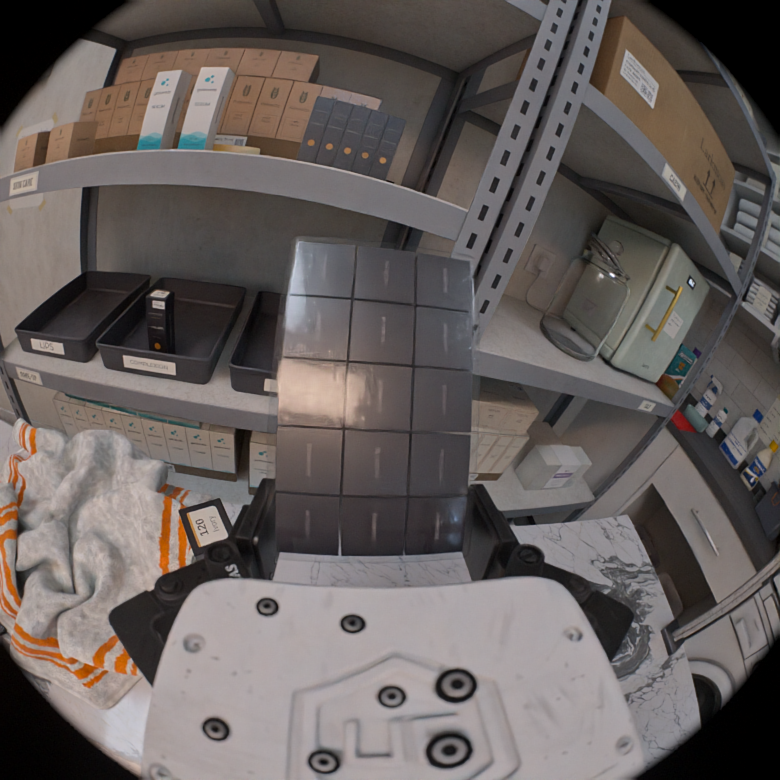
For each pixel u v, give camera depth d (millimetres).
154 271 659
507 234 353
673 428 798
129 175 226
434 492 115
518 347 529
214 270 701
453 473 117
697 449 720
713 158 298
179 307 611
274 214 651
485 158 629
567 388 543
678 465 760
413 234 732
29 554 124
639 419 961
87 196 459
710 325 1024
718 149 279
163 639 59
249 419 471
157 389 421
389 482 113
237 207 621
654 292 543
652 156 279
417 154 608
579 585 80
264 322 668
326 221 686
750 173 317
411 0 220
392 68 467
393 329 119
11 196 148
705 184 343
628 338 616
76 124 176
